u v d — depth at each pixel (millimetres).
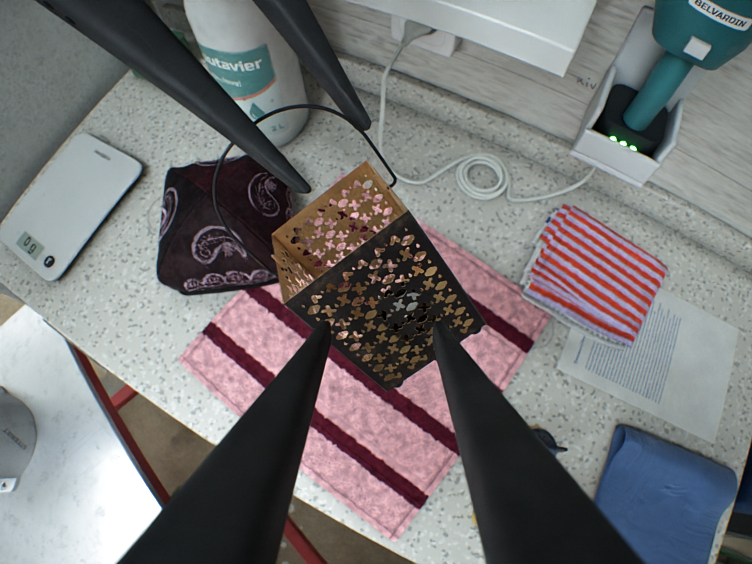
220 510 65
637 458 437
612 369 494
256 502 68
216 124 135
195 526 61
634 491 439
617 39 390
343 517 446
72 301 536
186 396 492
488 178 587
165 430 1316
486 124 580
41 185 582
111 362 507
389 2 221
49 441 604
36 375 640
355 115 163
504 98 545
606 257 514
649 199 535
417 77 589
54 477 584
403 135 613
